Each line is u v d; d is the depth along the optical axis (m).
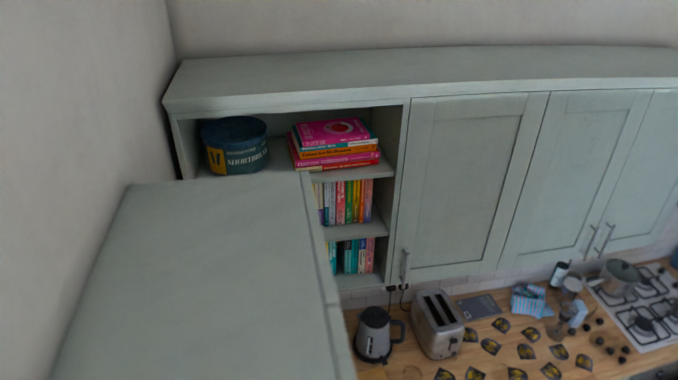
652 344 1.736
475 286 2.049
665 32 1.416
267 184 0.714
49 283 0.430
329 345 0.441
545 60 1.201
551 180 1.303
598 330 1.835
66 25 0.515
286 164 1.225
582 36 1.380
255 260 0.553
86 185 0.551
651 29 1.401
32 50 0.429
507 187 1.277
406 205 1.251
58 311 0.441
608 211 1.428
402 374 1.690
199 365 0.419
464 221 1.341
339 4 1.204
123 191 0.693
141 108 0.833
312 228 0.613
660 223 1.531
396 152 1.156
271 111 1.010
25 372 0.360
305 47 1.260
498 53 1.255
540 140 1.194
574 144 1.235
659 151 1.317
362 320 1.678
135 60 0.813
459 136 1.150
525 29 1.336
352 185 1.264
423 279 1.459
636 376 1.722
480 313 1.935
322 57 1.210
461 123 1.127
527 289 1.999
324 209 1.299
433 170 1.203
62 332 0.443
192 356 0.428
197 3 1.139
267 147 1.202
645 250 2.159
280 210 0.649
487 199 1.302
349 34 1.259
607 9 1.334
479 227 1.368
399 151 1.136
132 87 0.784
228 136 1.135
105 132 0.634
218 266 0.544
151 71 0.927
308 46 1.260
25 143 0.408
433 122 1.111
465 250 1.421
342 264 1.498
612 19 1.358
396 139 1.145
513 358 1.736
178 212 0.646
